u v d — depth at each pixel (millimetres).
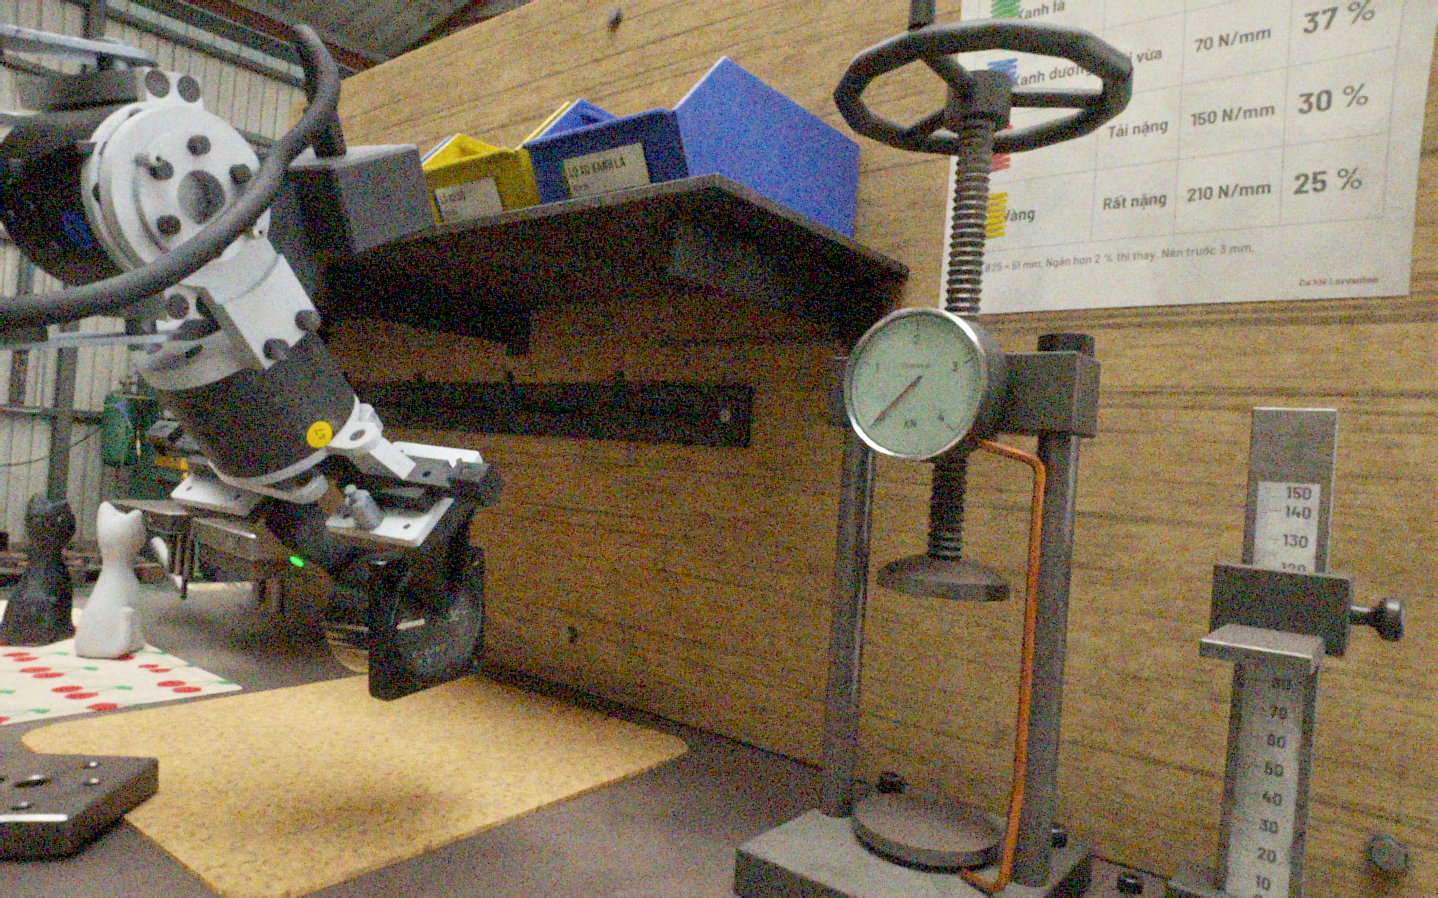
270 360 290
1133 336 434
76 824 357
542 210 439
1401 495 365
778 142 467
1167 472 422
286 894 338
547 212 437
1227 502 406
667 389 618
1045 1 469
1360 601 372
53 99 268
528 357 720
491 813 428
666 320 627
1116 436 437
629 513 640
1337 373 381
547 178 469
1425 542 359
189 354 292
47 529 674
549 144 454
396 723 552
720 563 586
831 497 535
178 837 375
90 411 6818
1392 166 372
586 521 668
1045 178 464
